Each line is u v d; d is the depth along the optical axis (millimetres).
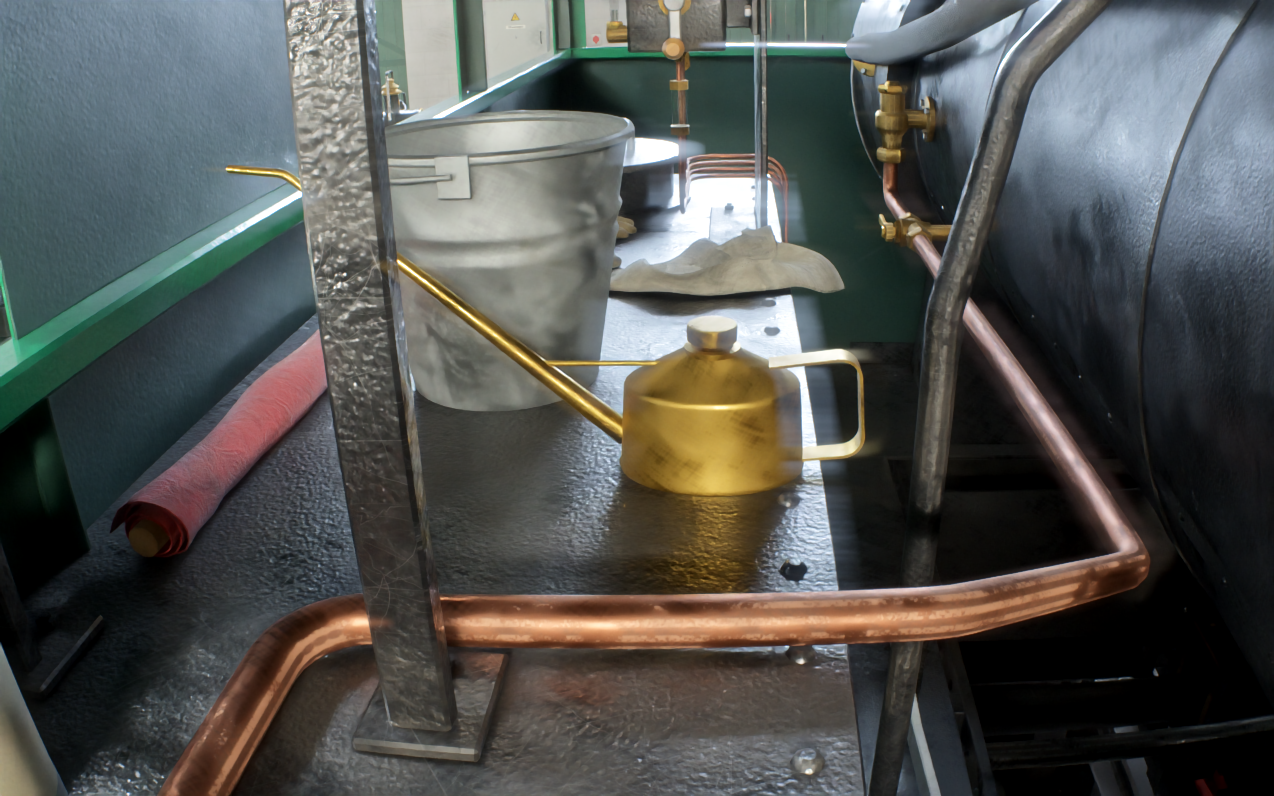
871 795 913
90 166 648
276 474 706
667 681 487
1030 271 1230
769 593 500
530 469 702
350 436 390
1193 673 2076
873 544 1957
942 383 738
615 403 800
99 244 667
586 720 462
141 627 531
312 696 480
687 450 649
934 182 1878
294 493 679
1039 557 2337
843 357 652
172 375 775
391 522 403
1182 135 765
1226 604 732
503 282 737
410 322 782
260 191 929
